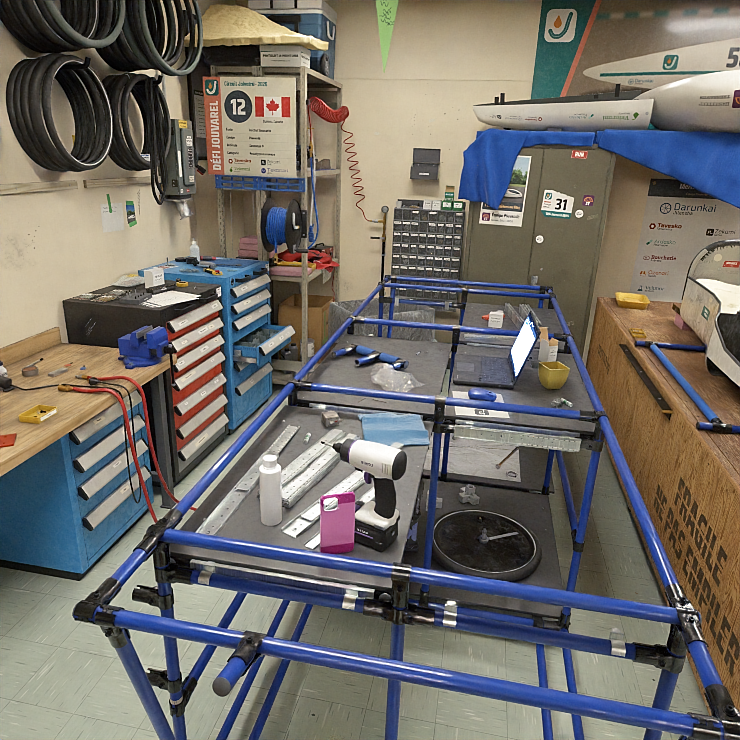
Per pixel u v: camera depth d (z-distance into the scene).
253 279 3.770
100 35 2.621
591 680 2.092
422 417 2.006
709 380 2.675
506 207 4.090
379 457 1.244
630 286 4.586
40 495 2.351
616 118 3.874
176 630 0.977
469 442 3.465
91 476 2.450
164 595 1.269
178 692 1.370
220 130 3.825
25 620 2.268
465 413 2.018
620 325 3.527
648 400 2.792
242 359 3.630
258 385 4.061
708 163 3.746
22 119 2.461
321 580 1.225
